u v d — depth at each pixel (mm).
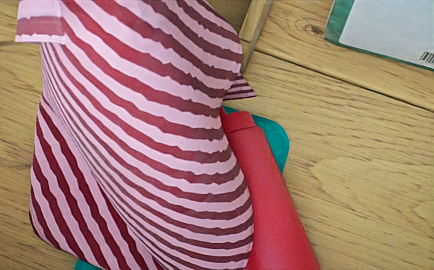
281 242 598
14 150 671
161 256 560
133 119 407
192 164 461
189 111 433
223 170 502
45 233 641
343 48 698
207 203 502
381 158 673
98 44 355
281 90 687
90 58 365
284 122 680
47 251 650
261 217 603
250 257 604
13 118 678
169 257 555
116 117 405
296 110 683
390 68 694
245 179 610
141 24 361
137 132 417
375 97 687
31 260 648
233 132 620
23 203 660
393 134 679
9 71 689
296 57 695
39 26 306
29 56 693
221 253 563
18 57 692
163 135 425
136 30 360
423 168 671
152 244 546
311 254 608
